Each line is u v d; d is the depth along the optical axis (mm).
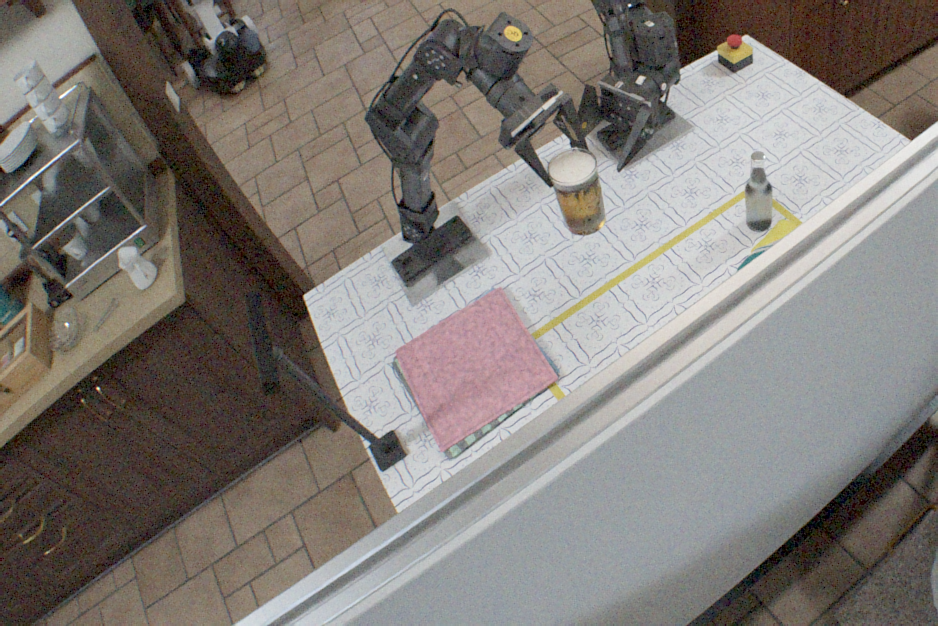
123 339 1073
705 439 406
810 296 387
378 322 1185
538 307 1227
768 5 2382
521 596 353
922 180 432
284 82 3166
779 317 372
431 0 3667
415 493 956
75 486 1070
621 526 397
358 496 1701
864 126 1575
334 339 1151
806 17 2372
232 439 1514
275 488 1670
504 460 300
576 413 323
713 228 1364
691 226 1367
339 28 3519
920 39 3061
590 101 982
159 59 3482
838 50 2630
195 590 1358
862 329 508
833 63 2659
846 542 1697
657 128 1019
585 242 1336
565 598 411
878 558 1661
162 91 1370
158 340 1199
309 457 1767
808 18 2381
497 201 1410
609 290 1257
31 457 922
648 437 342
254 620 220
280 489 1671
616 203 1408
